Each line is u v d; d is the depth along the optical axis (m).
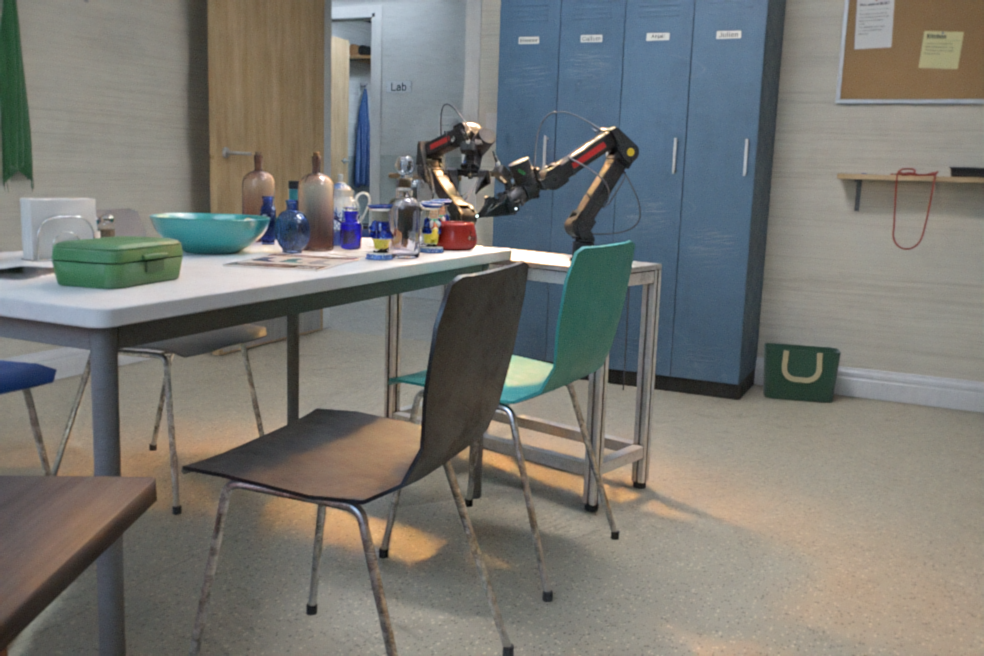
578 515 2.678
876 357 4.251
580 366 2.243
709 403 4.067
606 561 2.366
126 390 3.935
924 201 4.088
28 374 2.198
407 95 6.902
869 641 2.004
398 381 2.257
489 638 1.957
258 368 4.443
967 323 4.079
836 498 2.902
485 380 1.640
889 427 3.774
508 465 3.110
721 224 4.020
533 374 2.443
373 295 2.155
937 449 3.484
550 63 4.249
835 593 2.231
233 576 2.207
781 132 4.298
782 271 4.375
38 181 3.928
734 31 3.897
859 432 3.682
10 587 0.646
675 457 3.265
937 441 3.593
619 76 4.124
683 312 4.138
